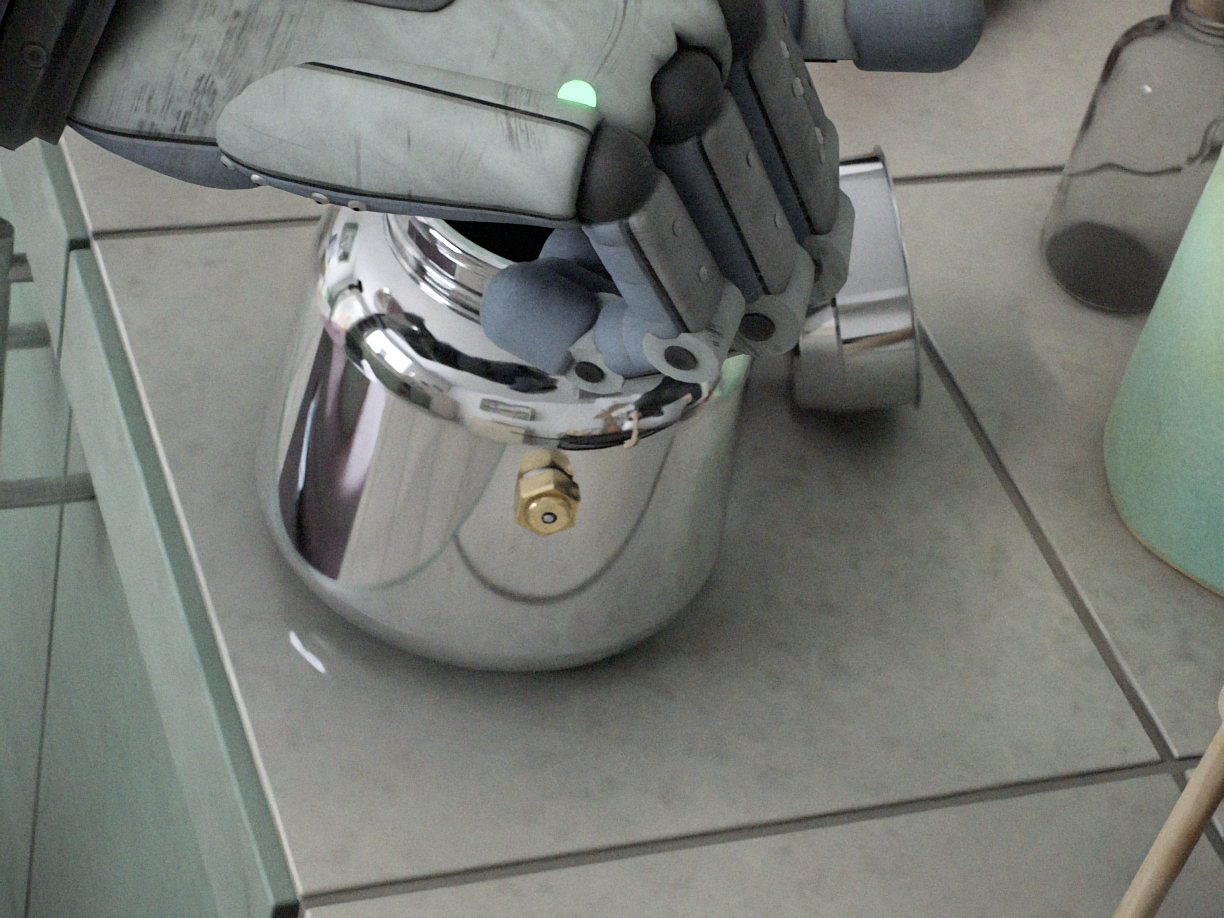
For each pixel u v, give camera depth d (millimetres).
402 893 554
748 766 594
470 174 370
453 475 557
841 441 674
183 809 823
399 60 375
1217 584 657
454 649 583
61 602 976
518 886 560
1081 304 730
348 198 377
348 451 568
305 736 577
